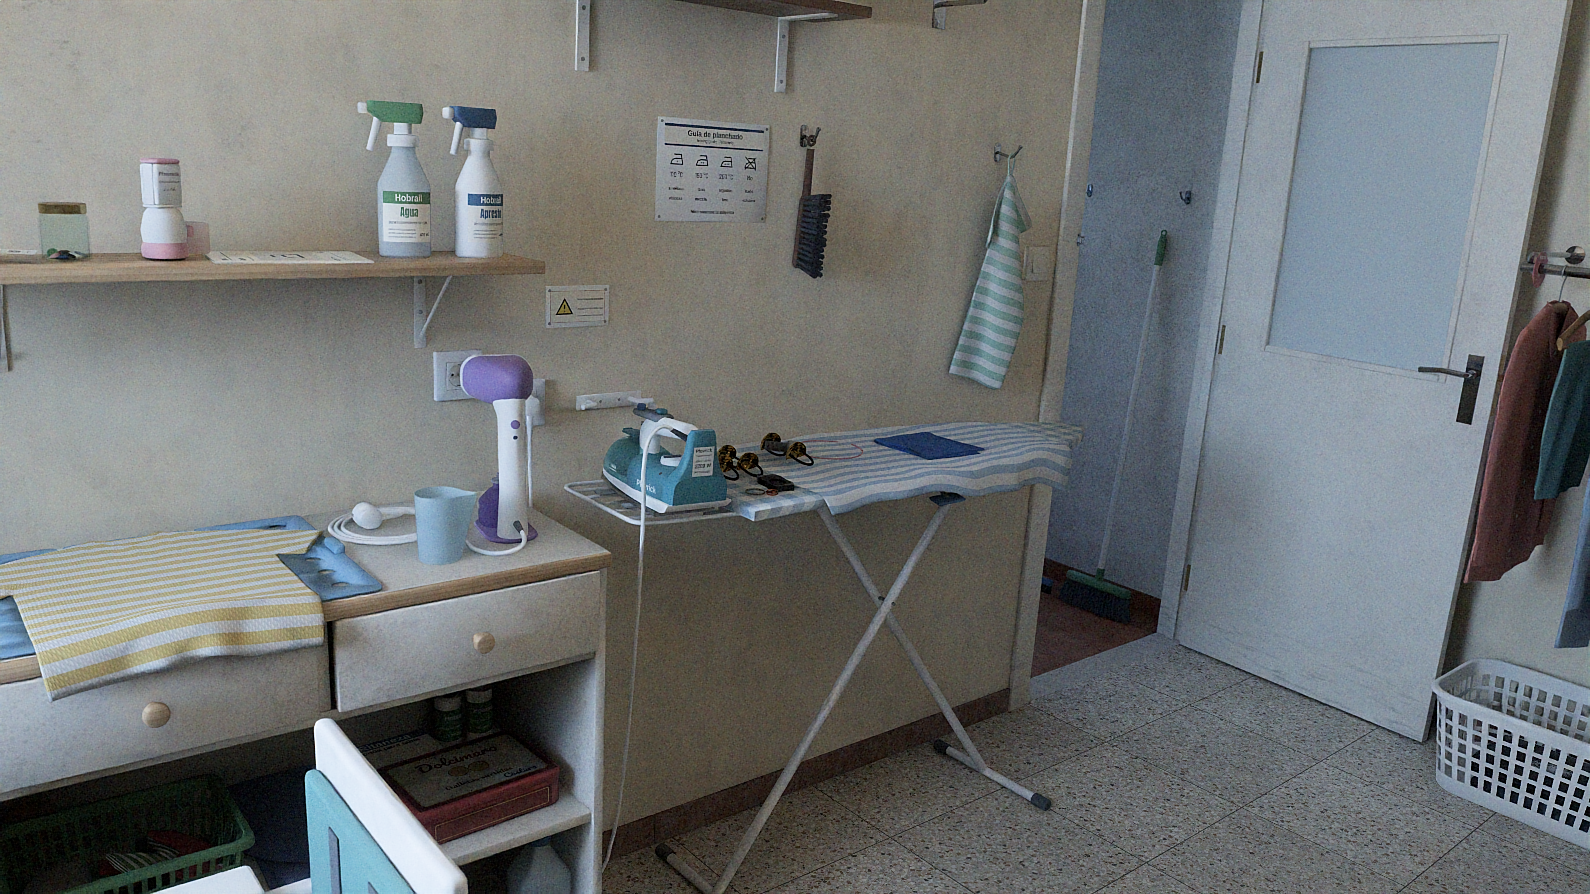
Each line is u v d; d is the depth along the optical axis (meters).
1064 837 2.622
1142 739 3.111
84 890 1.433
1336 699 3.348
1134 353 3.964
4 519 1.600
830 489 2.067
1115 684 3.448
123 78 1.574
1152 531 3.986
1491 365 2.921
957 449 2.424
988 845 2.574
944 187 2.633
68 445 1.631
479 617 1.650
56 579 1.502
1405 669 3.177
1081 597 4.048
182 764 1.813
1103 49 3.923
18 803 1.627
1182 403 3.842
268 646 1.446
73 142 1.554
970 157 2.665
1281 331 3.388
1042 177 2.840
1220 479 3.583
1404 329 3.103
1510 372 2.544
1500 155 2.851
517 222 1.995
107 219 1.601
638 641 2.365
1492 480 2.604
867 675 2.836
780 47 2.255
